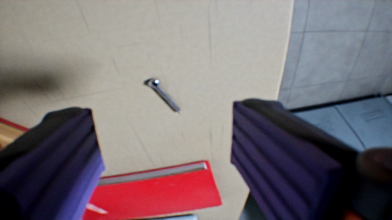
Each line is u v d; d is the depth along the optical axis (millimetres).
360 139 1101
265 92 146
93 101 129
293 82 1190
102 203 243
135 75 120
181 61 117
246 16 100
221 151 199
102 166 67
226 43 112
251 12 98
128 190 216
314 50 1022
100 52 104
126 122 149
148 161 195
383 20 885
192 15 97
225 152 202
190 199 264
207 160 209
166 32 102
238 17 100
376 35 967
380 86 1344
